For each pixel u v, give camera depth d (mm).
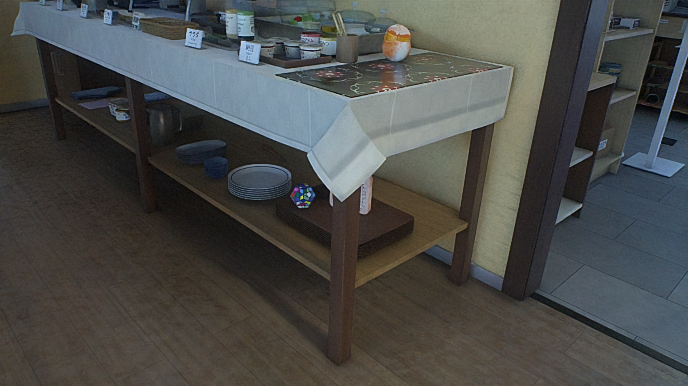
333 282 1364
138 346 1498
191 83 1570
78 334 1533
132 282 1784
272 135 1329
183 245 2022
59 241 2010
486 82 1452
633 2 2601
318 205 1691
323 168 1120
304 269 1903
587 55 1456
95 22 2085
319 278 1853
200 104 1565
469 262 1826
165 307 1667
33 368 1400
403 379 1423
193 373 1412
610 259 2051
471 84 1401
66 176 2579
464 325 1645
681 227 2332
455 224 1717
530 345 1569
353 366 1461
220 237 2090
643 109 4291
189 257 1945
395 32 1451
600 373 1470
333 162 1113
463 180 1824
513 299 1782
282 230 1633
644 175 2906
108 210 2264
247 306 1690
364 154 1110
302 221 1587
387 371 1449
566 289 1849
